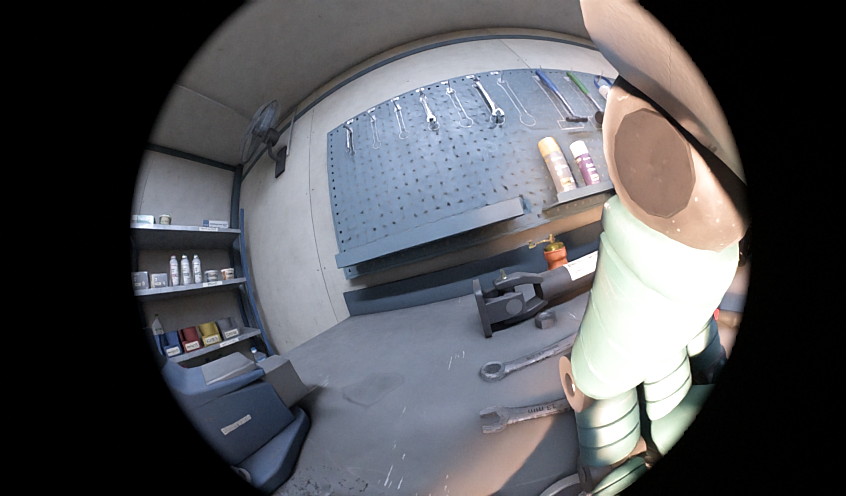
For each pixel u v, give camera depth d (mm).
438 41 595
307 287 682
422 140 565
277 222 732
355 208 602
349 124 622
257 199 795
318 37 351
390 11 356
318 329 674
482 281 536
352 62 654
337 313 650
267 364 108
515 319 266
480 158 533
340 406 132
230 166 770
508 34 526
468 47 567
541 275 273
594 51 411
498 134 522
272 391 77
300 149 715
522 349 192
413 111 573
